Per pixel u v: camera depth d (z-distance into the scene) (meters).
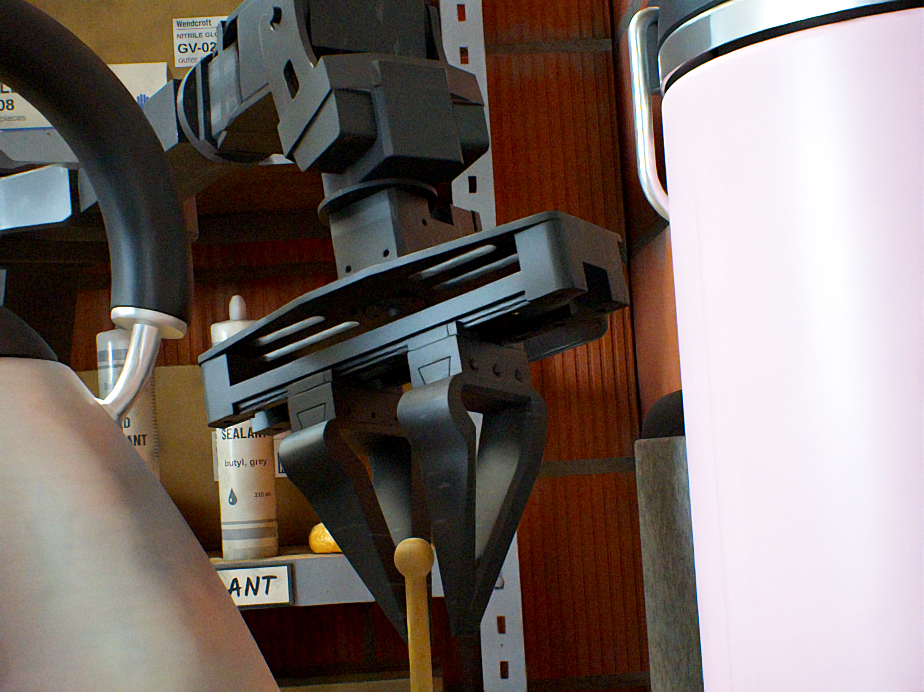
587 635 1.818
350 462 0.495
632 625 1.822
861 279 0.208
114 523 0.397
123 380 0.472
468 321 0.478
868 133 0.208
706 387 0.230
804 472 0.213
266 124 0.586
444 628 1.810
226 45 0.603
